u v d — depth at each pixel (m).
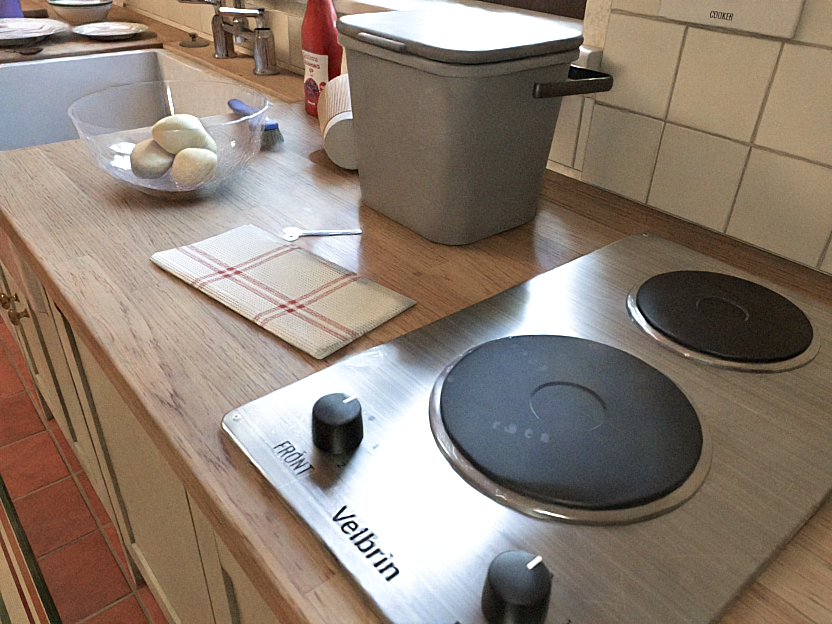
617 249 0.693
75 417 1.312
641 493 0.397
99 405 1.001
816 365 0.529
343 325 0.563
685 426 0.449
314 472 0.415
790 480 0.423
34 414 1.798
